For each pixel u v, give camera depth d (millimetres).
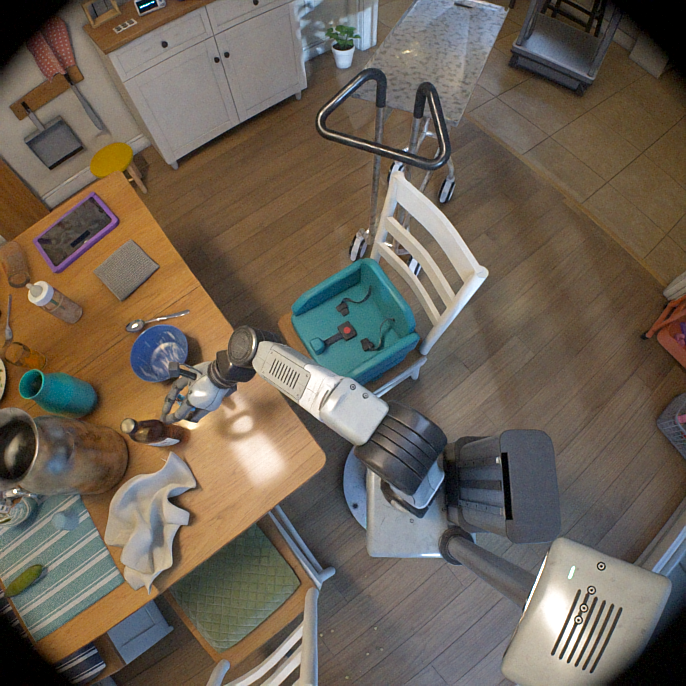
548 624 315
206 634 982
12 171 1740
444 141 912
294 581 1037
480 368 1717
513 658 314
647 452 1555
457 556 797
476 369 1718
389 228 1095
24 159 1823
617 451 1564
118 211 1150
